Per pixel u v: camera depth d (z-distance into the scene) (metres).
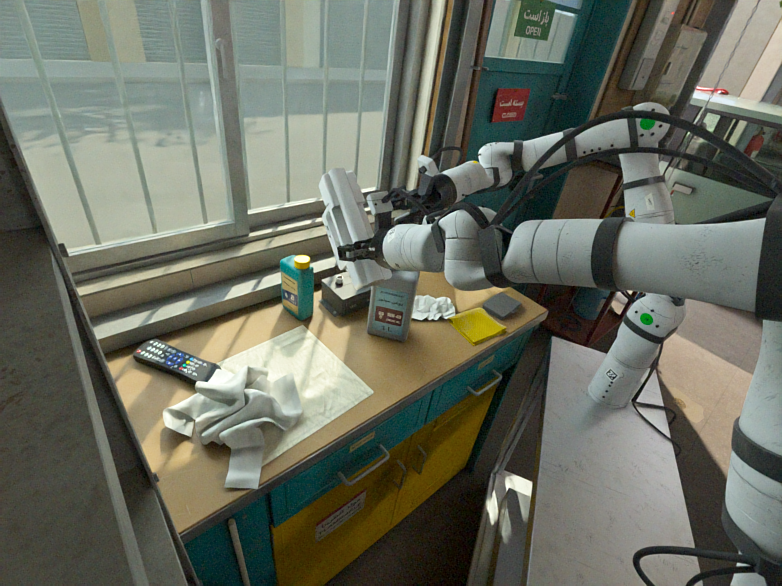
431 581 1.404
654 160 0.876
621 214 2.837
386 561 1.440
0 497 0.131
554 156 0.888
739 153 0.318
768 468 0.316
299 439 0.765
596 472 0.868
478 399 1.386
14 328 0.194
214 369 0.855
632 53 1.834
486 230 0.448
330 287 1.091
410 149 1.355
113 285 0.904
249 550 0.802
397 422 0.963
